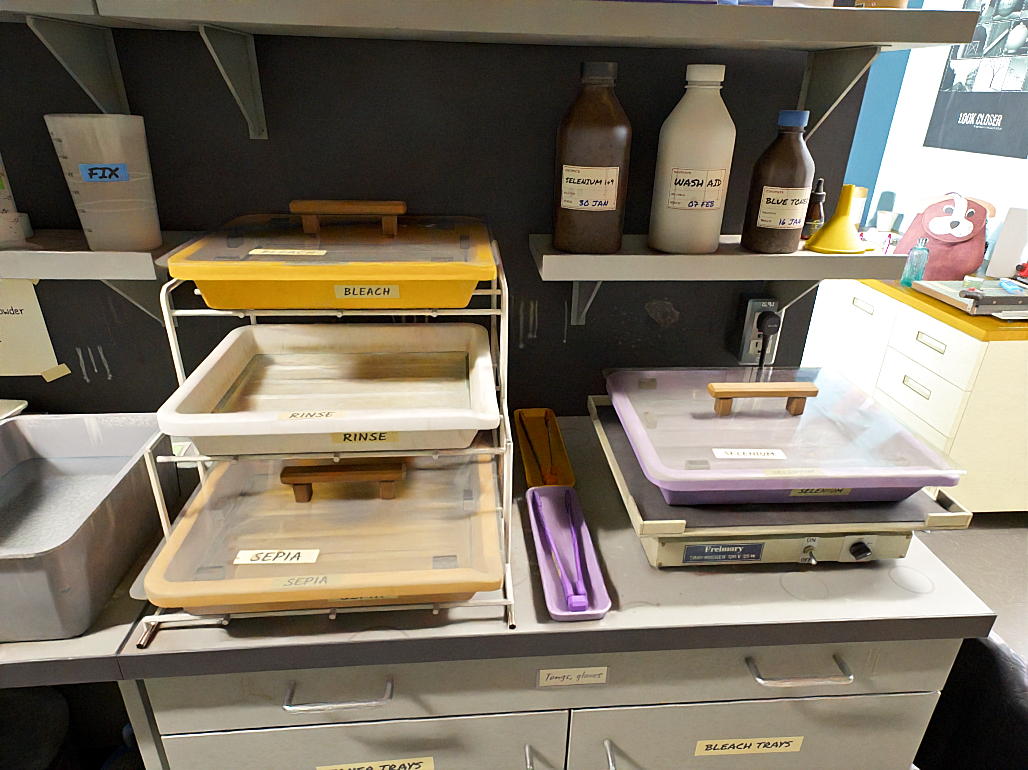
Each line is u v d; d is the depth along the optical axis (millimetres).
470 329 847
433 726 712
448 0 642
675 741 757
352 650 625
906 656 726
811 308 1015
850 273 801
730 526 669
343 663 631
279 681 664
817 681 682
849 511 697
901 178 3174
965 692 1145
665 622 653
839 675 689
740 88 869
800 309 1014
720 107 765
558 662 687
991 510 2143
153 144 839
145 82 809
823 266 795
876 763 804
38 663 599
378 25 646
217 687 660
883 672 734
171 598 570
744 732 760
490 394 662
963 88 2786
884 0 709
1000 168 2601
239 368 774
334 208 730
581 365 1024
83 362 955
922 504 713
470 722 714
